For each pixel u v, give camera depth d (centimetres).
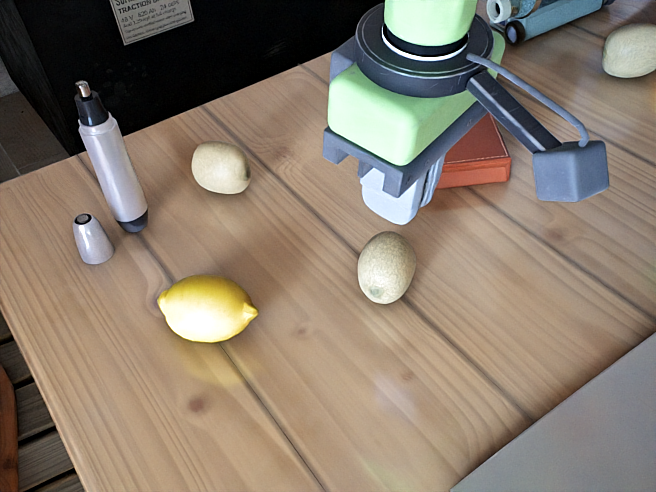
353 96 36.6
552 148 34.5
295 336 51.4
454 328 50.7
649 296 51.3
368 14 38.5
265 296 54.4
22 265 59.1
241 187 61.7
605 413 43.9
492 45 37.0
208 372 49.8
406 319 51.6
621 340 48.9
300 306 53.3
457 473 43.1
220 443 45.9
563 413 44.1
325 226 59.3
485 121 63.2
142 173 66.5
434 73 35.4
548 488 41.0
